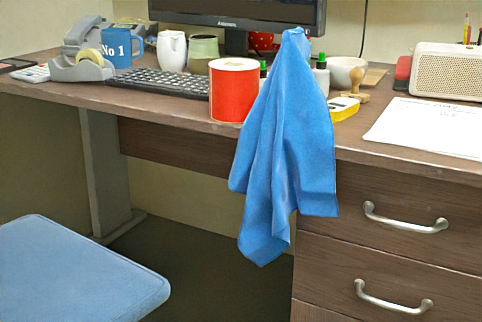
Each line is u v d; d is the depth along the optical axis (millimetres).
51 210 1873
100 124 1831
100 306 952
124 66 1433
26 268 1054
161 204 2174
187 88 1196
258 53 1524
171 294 1731
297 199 1010
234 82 1008
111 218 1986
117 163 1953
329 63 1305
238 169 1031
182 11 1513
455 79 1179
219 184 1996
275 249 1077
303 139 965
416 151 920
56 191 1876
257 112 989
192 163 1809
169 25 1853
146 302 984
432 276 963
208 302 1697
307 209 1003
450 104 1161
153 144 1862
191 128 1076
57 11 1721
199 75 1304
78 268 1060
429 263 960
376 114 1104
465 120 1063
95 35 1622
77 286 1009
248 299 1713
